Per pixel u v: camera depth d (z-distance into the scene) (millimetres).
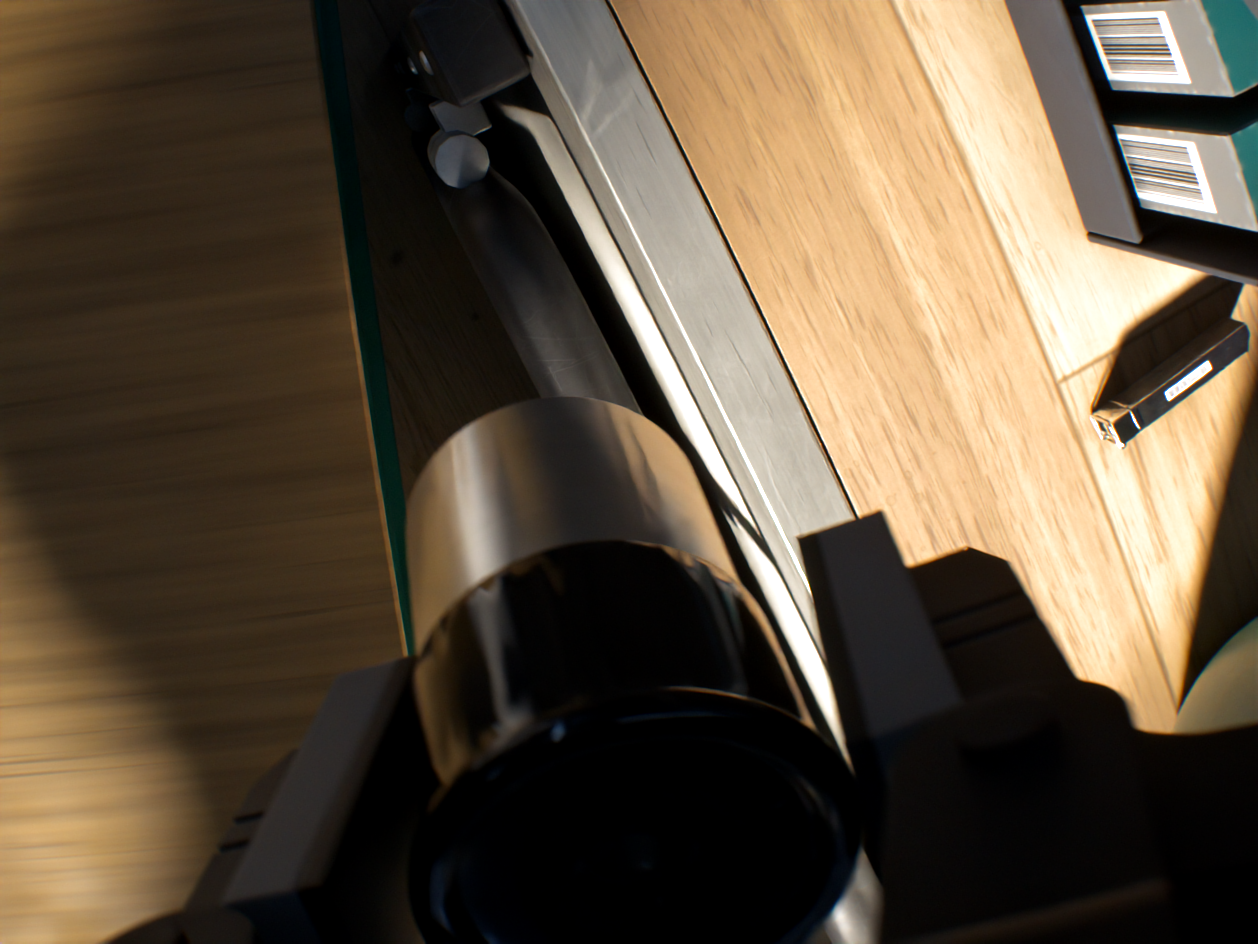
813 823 88
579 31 402
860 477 432
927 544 438
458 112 523
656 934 91
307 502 591
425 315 1237
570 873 87
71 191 561
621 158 409
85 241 564
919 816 63
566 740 81
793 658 660
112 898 609
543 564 98
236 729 603
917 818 63
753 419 425
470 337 1244
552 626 91
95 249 565
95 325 570
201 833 609
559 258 451
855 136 416
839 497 432
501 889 87
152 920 78
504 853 86
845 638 87
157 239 568
